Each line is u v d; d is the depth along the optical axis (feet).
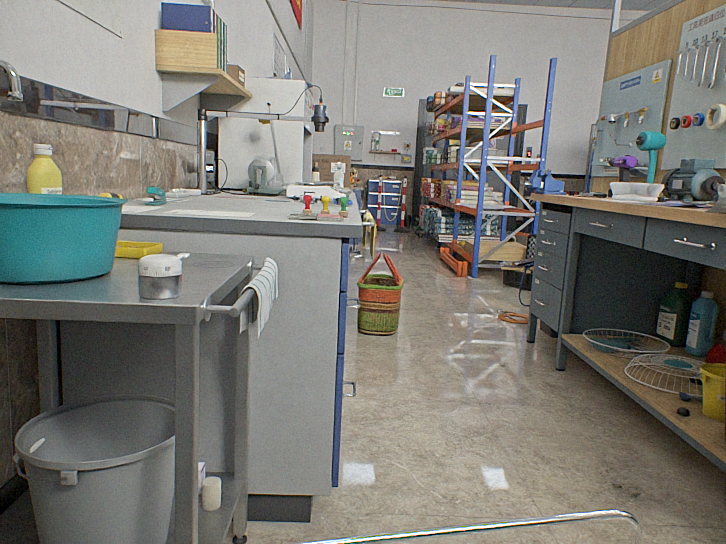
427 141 34.288
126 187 6.044
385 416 7.200
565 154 33.807
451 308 13.334
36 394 4.473
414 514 5.166
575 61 32.917
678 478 6.089
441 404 7.671
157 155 6.962
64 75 4.820
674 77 10.338
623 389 7.169
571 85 33.139
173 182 7.630
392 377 8.593
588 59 32.917
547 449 6.555
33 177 3.818
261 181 8.665
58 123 4.619
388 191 32.464
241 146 9.414
